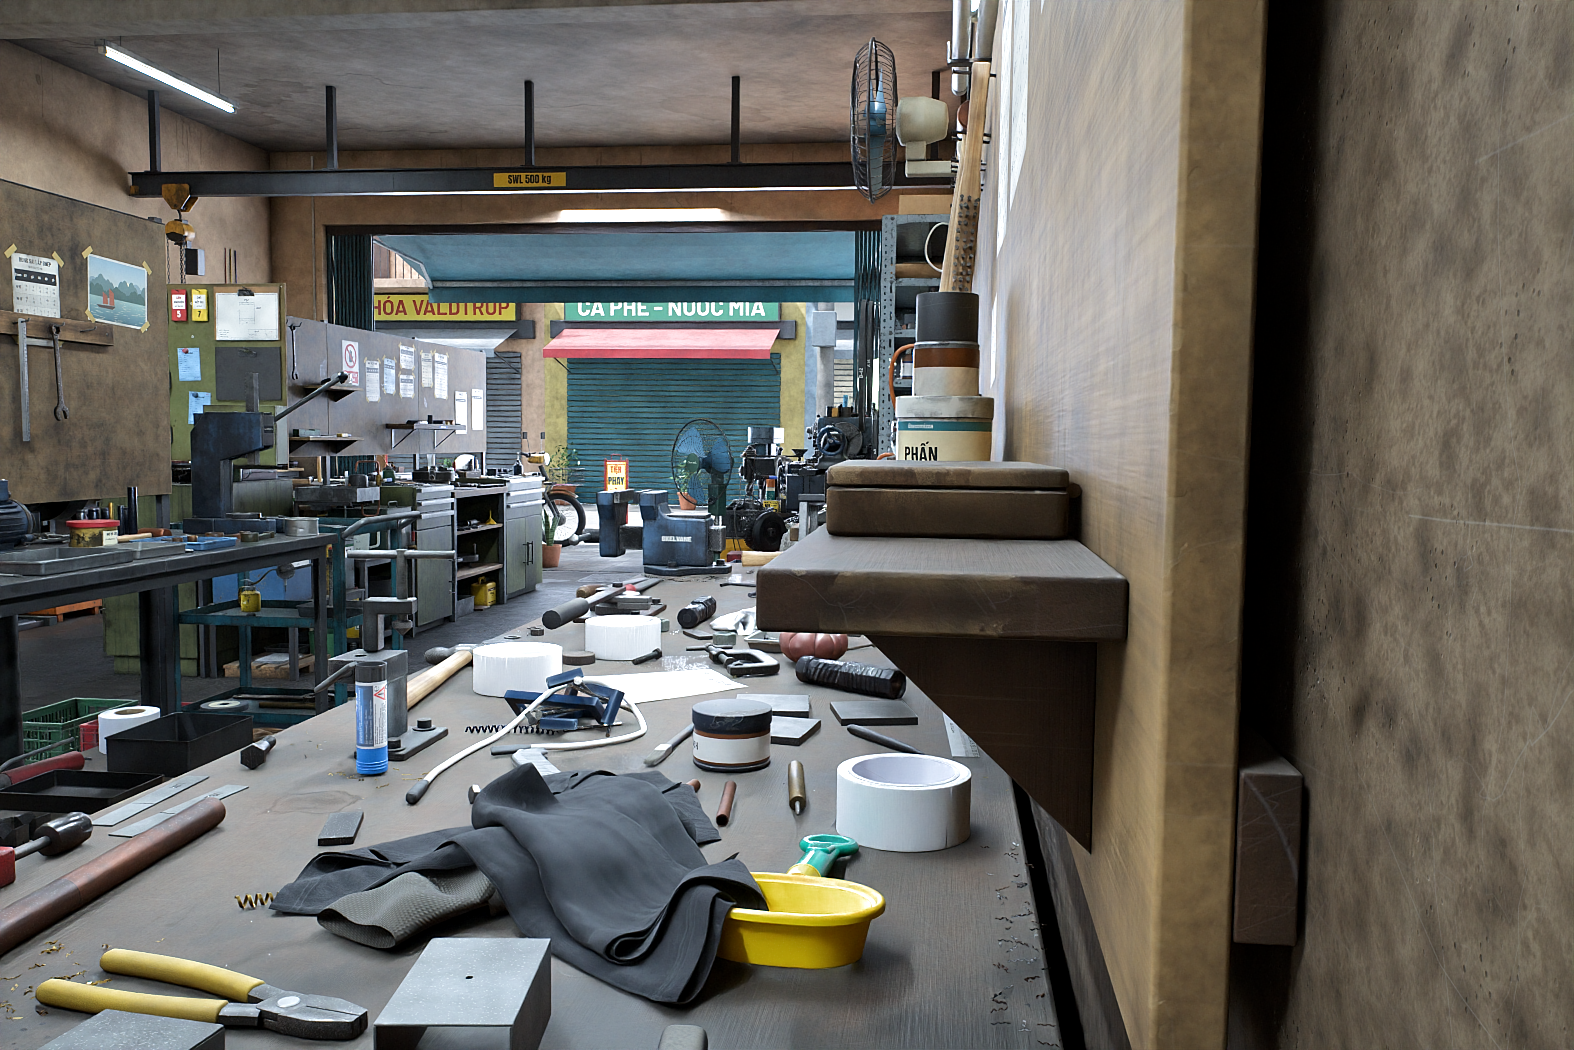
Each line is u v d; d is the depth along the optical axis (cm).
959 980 66.2
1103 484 38.2
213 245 949.5
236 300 550.1
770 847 87.3
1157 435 28.6
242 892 77.7
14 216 322.7
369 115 901.1
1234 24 26.3
